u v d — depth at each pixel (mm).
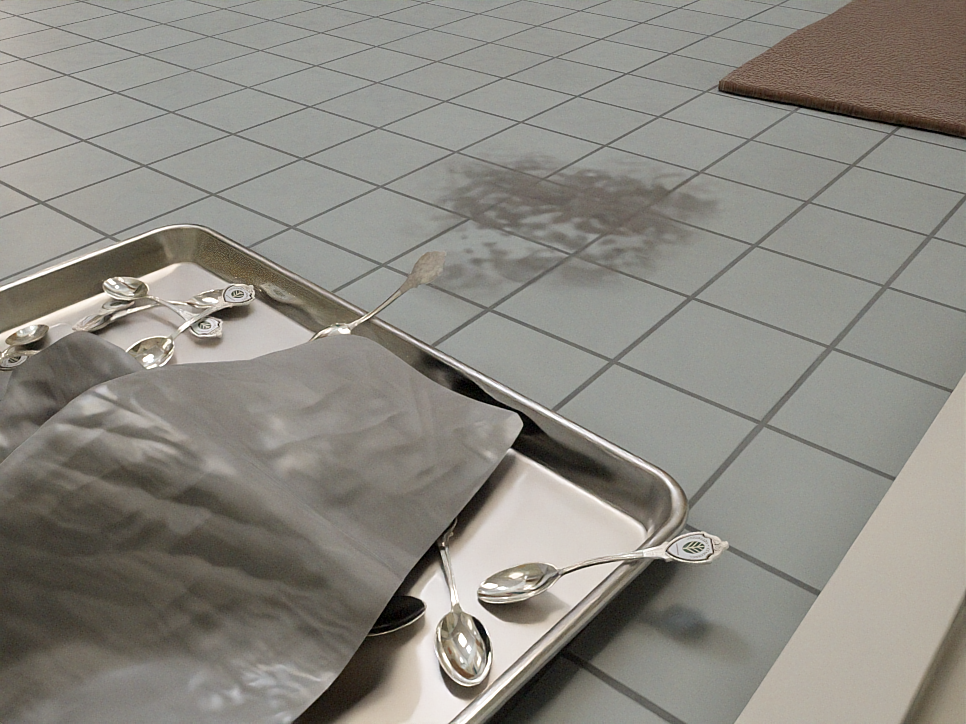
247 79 1040
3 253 699
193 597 373
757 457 503
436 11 1284
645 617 413
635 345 593
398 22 1237
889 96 961
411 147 871
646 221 739
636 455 465
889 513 356
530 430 499
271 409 436
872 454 505
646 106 963
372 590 368
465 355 585
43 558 363
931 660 301
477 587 426
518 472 492
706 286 655
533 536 453
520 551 445
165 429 382
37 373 403
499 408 505
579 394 550
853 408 538
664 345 593
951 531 348
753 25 1222
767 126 915
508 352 587
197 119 935
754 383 559
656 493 452
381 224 737
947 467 378
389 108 960
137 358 573
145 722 342
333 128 913
